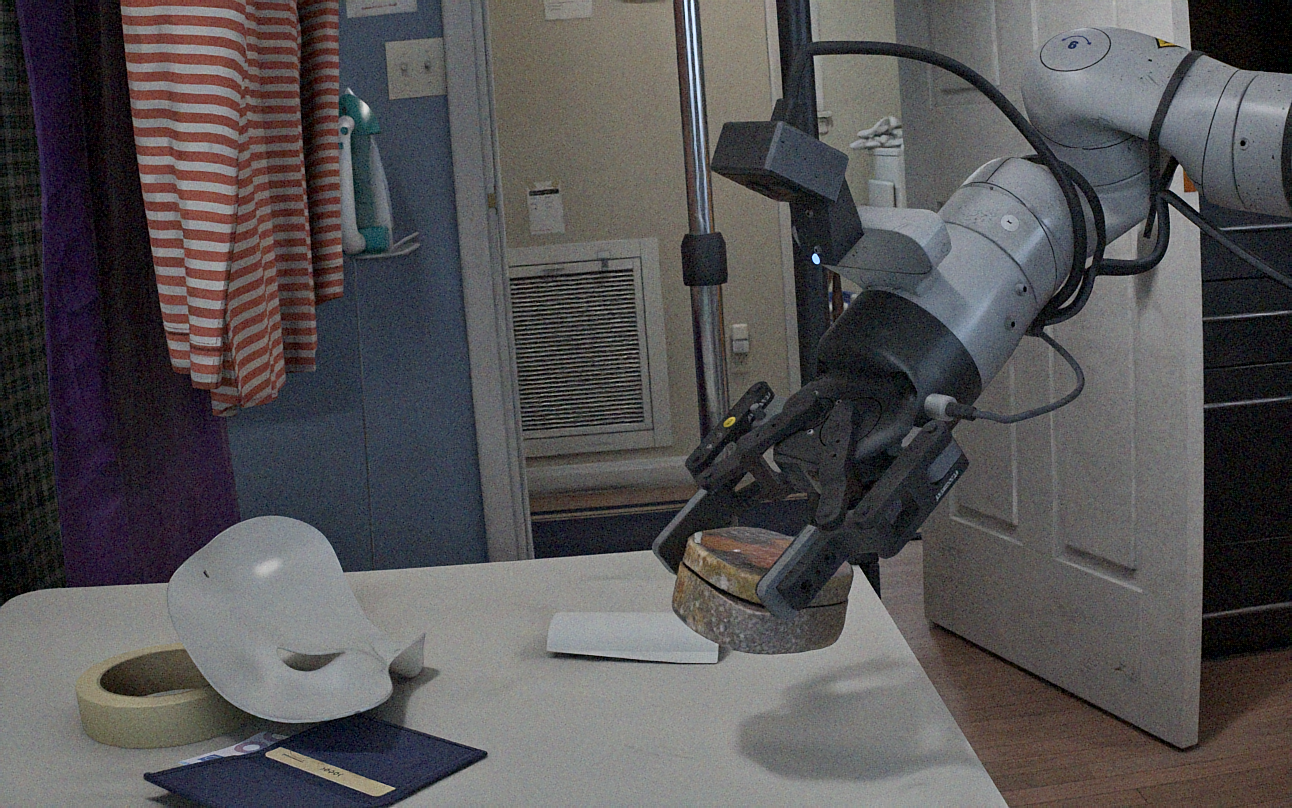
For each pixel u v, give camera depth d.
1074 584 2.517
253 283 1.183
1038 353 2.548
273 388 1.252
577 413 4.398
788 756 0.676
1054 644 2.593
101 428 1.137
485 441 2.940
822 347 0.691
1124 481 2.359
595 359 4.372
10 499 1.222
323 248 1.506
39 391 1.320
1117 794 2.159
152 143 1.060
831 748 0.681
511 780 0.669
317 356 2.912
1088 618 2.486
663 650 0.819
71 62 1.108
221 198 1.032
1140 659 2.354
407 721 0.749
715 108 4.294
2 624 0.939
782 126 0.615
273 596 0.822
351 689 0.760
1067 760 2.303
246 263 1.174
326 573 0.852
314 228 1.507
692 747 0.695
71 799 0.656
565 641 0.832
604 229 4.325
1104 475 2.409
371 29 2.827
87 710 0.730
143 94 1.053
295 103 1.363
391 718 0.754
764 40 4.273
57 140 1.093
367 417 2.936
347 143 2.432
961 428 2.829
